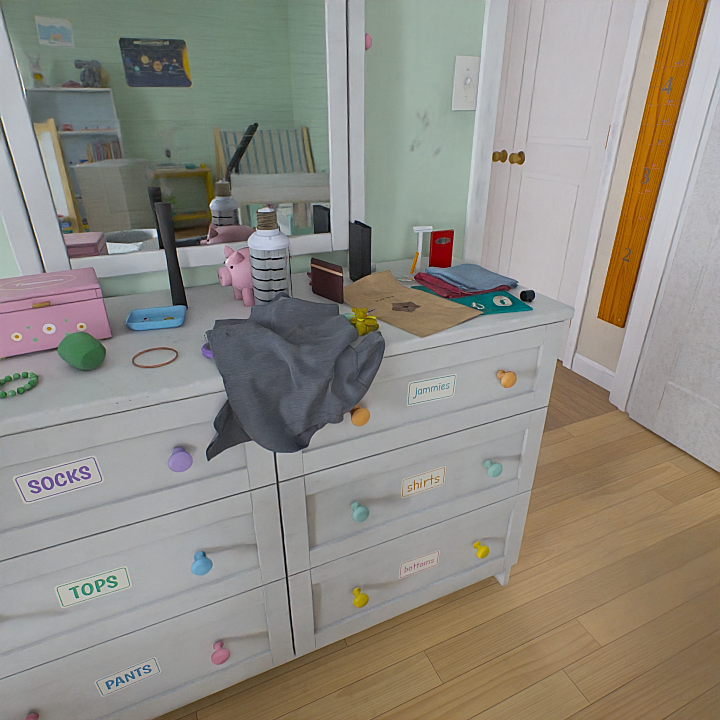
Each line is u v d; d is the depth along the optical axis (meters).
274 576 0.928
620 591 1.309
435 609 1.264
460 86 1.168
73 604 0.782
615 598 1.290
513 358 0.963
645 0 1.775
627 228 2.006
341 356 0.773
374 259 1.268
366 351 0.777
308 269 1.205
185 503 0.782
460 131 1.220
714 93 1.562
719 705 1.057
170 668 0.926
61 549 0.726
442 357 0.877
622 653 1.159
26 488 0.675
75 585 0.769
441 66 1.135
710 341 1.670
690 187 1.681
